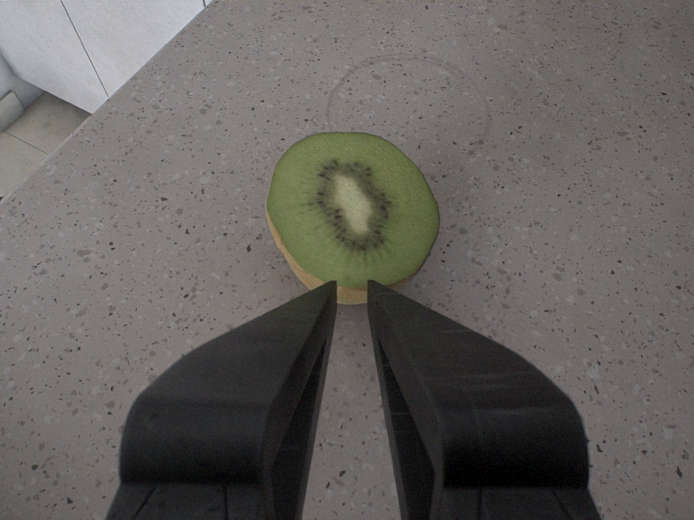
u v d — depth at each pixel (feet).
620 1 0.894
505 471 0.226
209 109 0.751
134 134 0.725
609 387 0.578
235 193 0.684
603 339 0.605
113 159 0.704
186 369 0.273
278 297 0.617
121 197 0.676
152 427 0.231
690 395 0.577
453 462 0.225
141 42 3.056
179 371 0.270
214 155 0.712
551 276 0.641
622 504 0.523
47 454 0.528
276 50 0.812
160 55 0.799
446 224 0.672
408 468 0.342
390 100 0.770
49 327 0.591
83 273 0.623
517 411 0.233
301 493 0.342
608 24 0.865
